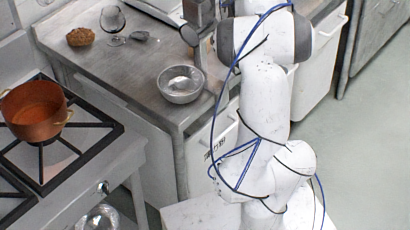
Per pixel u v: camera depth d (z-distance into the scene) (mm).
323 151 2742
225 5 1453
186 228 1667
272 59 1209
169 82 1828
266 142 1254
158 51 1969
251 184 1313
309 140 2794
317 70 2616
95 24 2089
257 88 1181
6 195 1622
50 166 1747
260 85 1178
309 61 2486
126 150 1777
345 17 2478
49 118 1697
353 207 2512
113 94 2079
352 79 3091
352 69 2870
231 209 1709
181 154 1874
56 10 2056
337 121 2877
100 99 2147
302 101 2656
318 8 2145
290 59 1224
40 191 1641
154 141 2053
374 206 2512
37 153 1785
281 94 1195
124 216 2288
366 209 2502
